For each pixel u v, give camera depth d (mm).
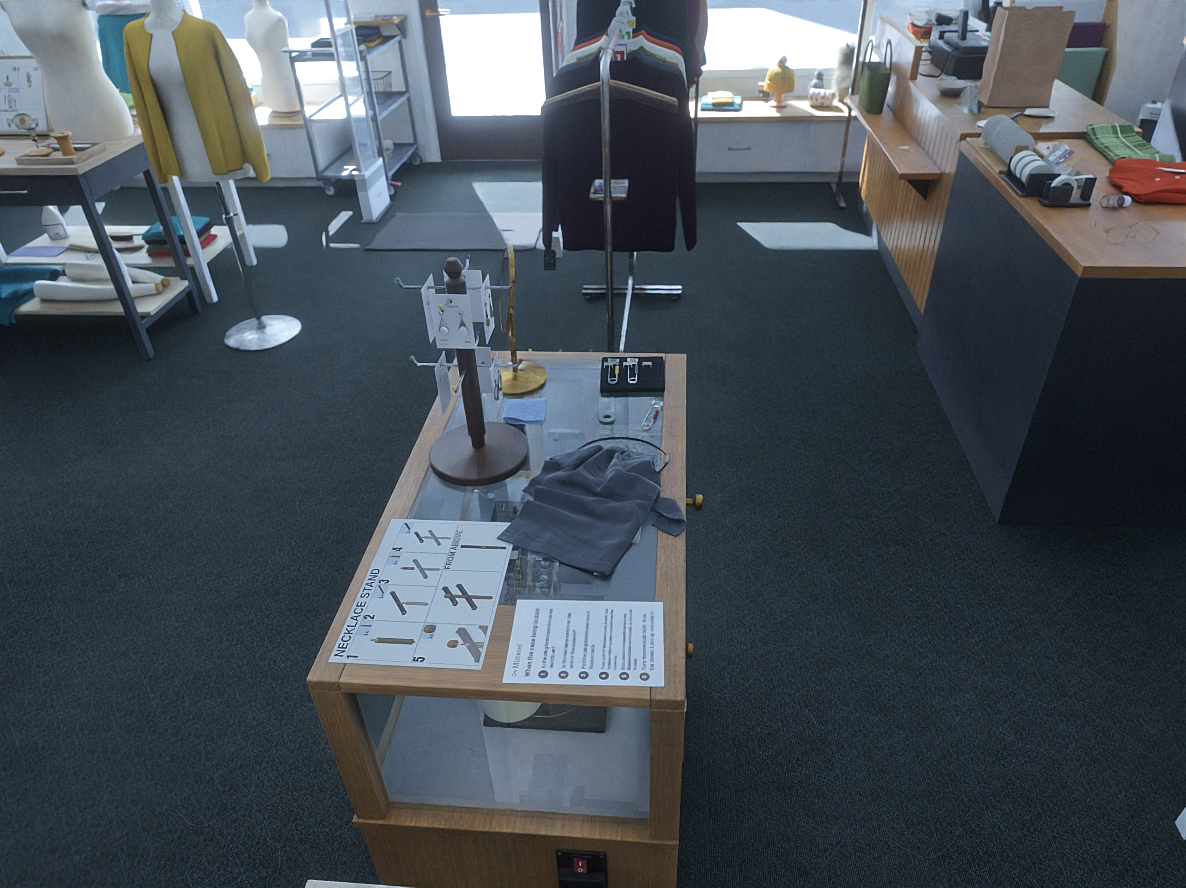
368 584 1222
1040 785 1947
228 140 3378
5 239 5171
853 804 1923
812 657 2278
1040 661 2242
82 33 3331
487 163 6150
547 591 1506
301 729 2142
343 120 5286
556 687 1059
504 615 1164
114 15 5420
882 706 2141
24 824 1951
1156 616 2358
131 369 3746
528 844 1277
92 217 3411
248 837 1906
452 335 1286
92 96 3451
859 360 3595
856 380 3461
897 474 2932
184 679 2288
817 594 2471
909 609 2410
